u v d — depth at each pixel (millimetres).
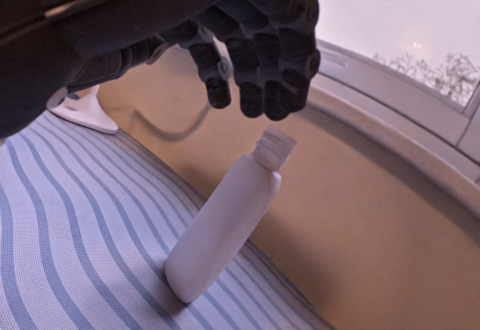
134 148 467
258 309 215
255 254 301
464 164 184
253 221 149
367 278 239
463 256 140
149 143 580
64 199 253
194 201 365
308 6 59
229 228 159
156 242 248
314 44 69
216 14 93
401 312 197
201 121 462
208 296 209
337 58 317
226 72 130
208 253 172
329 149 280
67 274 181
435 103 213
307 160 308
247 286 239
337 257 274
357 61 310
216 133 437
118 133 511
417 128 241
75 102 518
